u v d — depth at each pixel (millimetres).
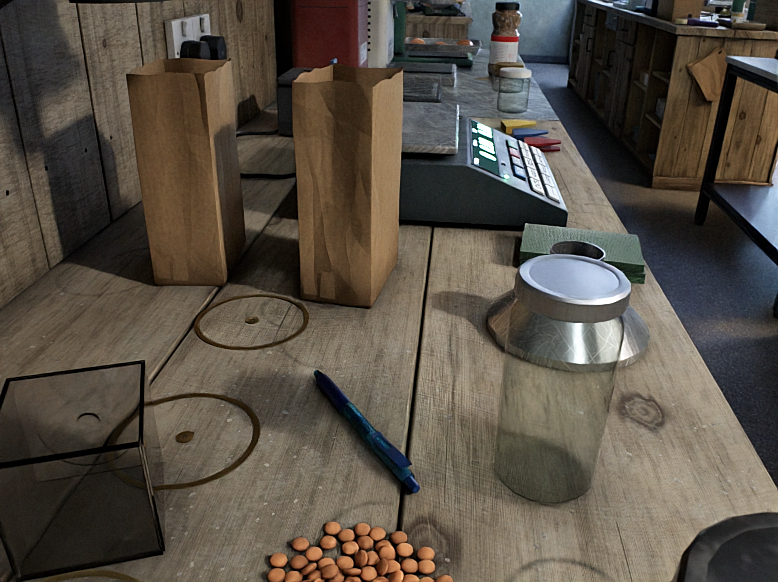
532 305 345
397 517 386
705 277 2828
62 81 665
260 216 822
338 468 419
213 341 554
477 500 396
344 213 579
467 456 432
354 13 1373
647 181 4075
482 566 352
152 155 590
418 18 3926
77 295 624
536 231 735
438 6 1998
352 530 373
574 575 347
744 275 2855
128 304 610
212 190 603
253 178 962
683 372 524
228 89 636
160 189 605
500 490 404
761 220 2804
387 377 511
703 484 410
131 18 797
